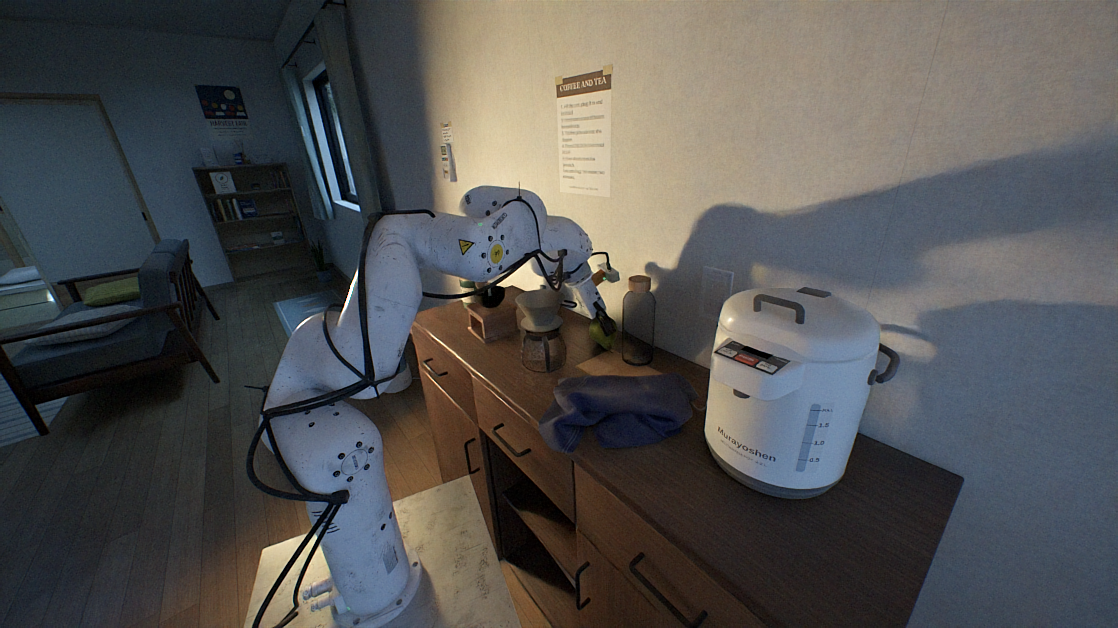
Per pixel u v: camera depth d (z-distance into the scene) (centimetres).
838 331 50.1
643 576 59.2
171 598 133.4
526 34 113.7
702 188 84.2
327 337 47.8
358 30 216.7
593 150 105.4
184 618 127.3
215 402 240.3
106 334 232.2
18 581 141.5
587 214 114.1
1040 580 59.0
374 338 47.6
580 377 89.3
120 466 193.1
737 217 80.0
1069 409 52.2
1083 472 52.7
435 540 66.1
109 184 380.5
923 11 52.7
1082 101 45.1
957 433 61.9
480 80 138.1
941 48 52.4
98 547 152.6
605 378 87.9
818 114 64.8
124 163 381.1
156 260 251.2
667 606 55.4
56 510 170.1
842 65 60.8
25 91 336.1
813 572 49.5
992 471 59.9
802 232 71.4
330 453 44.5
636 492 62.0
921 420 65.1
